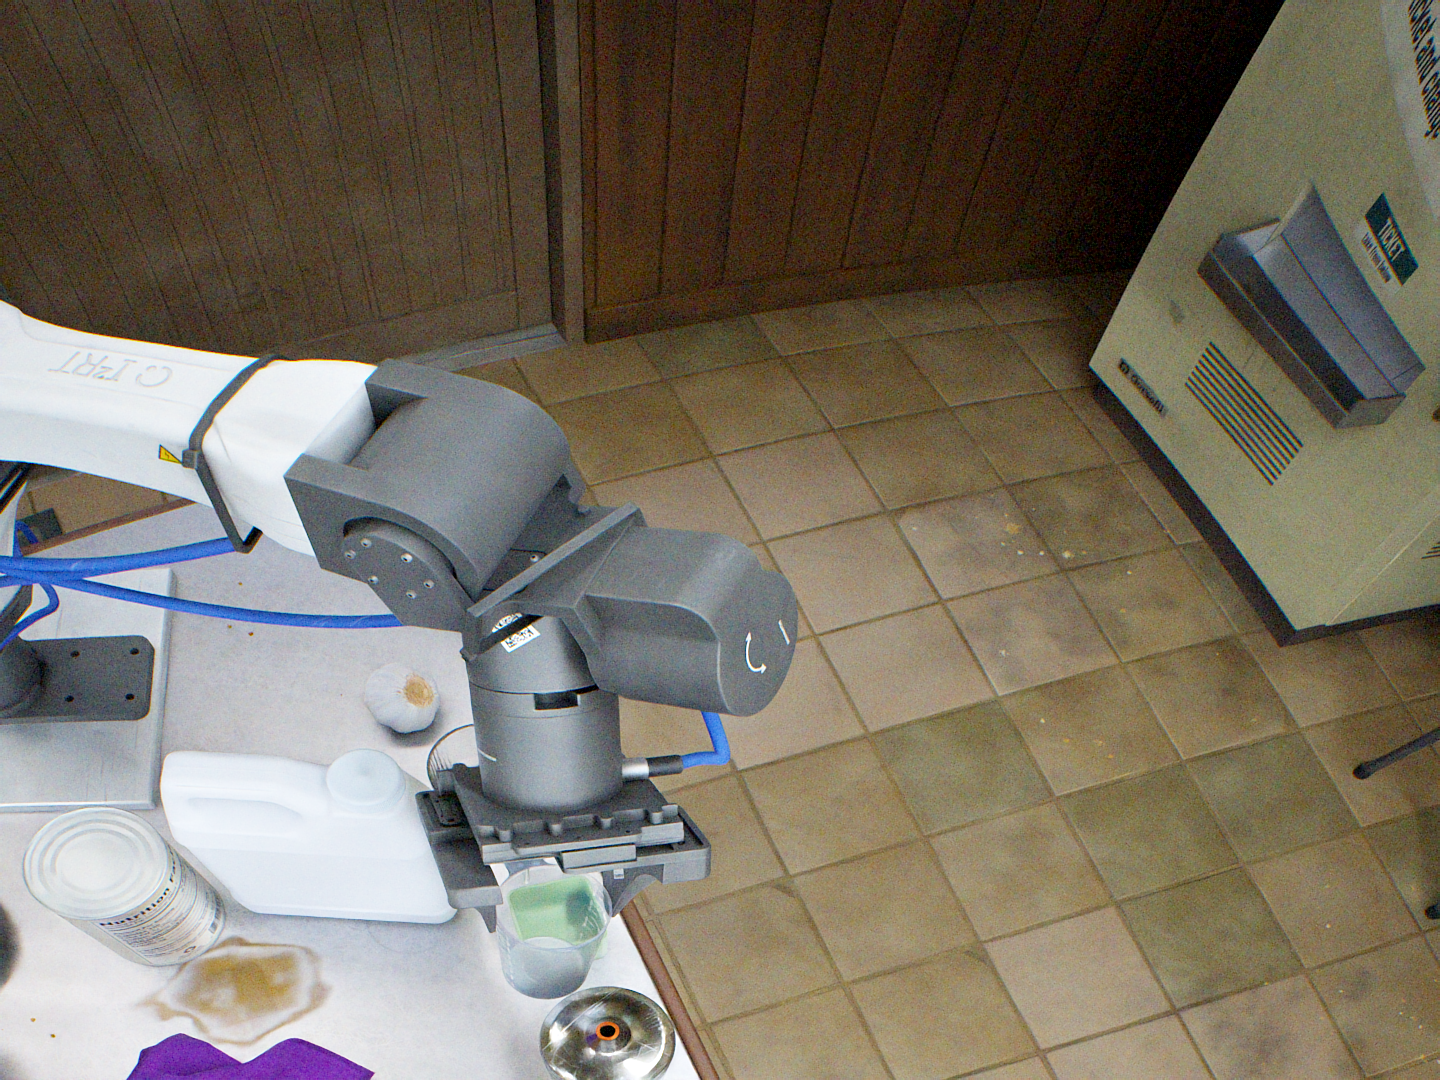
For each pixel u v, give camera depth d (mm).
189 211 1516
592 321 1942
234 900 837
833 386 1993
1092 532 1941
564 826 512
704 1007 1773
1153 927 1806
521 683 477
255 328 1813
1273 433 1600
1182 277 1568
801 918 1803
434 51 1421
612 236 1741
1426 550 1584
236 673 871
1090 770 1855
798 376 1998
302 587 885
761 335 2015
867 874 1817
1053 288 2063
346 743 861
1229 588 1925
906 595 1911
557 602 426
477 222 1704
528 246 1784
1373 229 1299
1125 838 1834
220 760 645
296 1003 823
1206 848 1832
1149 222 1976
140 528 895
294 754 859
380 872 725
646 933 838
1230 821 1843
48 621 864
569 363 1996
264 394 398
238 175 1486
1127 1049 1769
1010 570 1923
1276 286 1419
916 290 2044
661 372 1996
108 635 861
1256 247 1419
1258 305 1415
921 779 1849
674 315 1979
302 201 1558
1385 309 1313
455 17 1405
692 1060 822
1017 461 1967
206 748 859
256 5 1345
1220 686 1888
